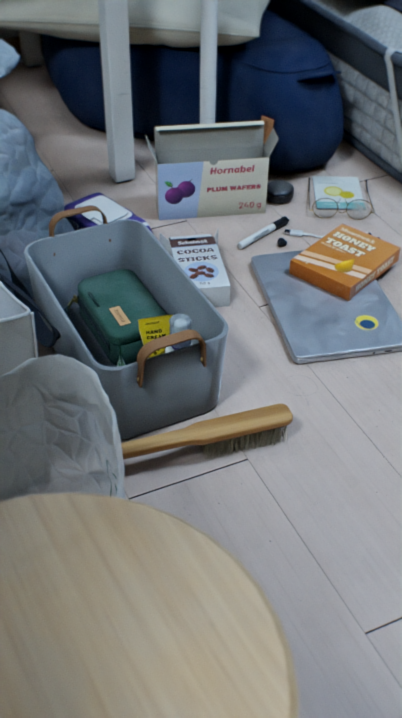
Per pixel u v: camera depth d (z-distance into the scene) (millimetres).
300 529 1150
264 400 1341
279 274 1574
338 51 1953
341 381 1377
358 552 1122
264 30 1942
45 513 593
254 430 1232
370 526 1155
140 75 1892
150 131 1983
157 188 1714
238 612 535
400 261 1640
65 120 2093
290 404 1335
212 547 573
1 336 1015
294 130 1781
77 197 1812
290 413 1251
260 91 1773
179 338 1168
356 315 1482
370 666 999
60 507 598
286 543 1132
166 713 485
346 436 1283
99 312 1389
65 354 1342
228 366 1402
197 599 542
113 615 533
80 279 1486
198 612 535
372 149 1936
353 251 1582
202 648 516
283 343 1449
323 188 1845
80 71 1937
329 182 1864
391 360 1418
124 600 541
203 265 1543
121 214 1655
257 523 1157
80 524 586
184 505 1179
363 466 1238
